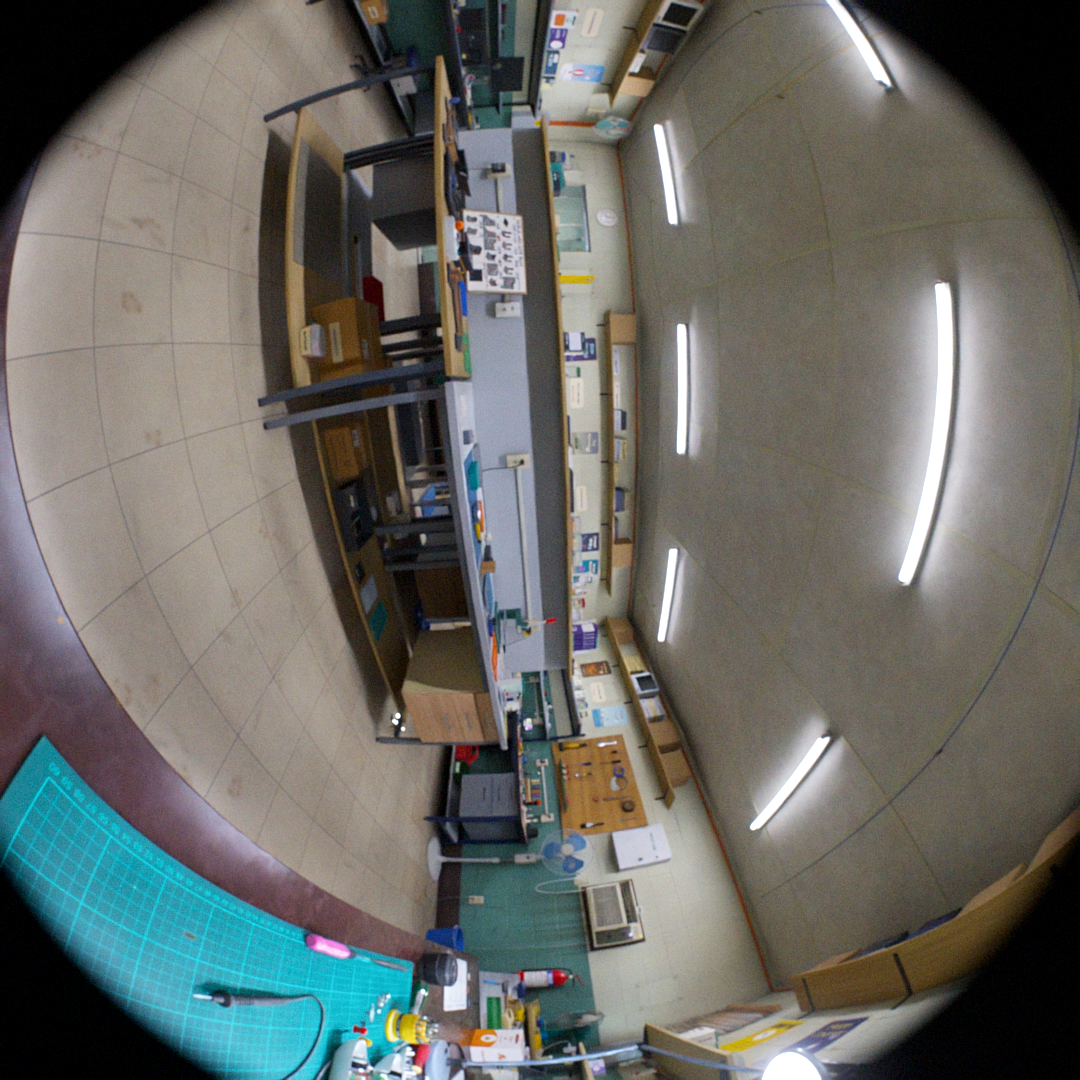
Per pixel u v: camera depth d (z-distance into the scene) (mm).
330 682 1544
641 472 4626
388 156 1211
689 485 3294
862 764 1144
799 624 1827
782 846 1594
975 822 380
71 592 360
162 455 671
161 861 82
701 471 3020
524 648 2425
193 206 507
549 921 1904
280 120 663
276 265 1070
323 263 1195
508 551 2129
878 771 1028
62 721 61
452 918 1917
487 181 1299
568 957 1586
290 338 1071
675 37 806
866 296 973
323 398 1667
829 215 952
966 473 702
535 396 1794
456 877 2289
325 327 1228
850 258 966
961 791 520
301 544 1454
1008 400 447
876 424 1143
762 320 1796
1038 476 376
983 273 354
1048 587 343
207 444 863
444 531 2731
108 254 294
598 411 4317
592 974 1424
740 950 1330
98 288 312
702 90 1183
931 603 901
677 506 3623
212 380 850
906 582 1019
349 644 1817
